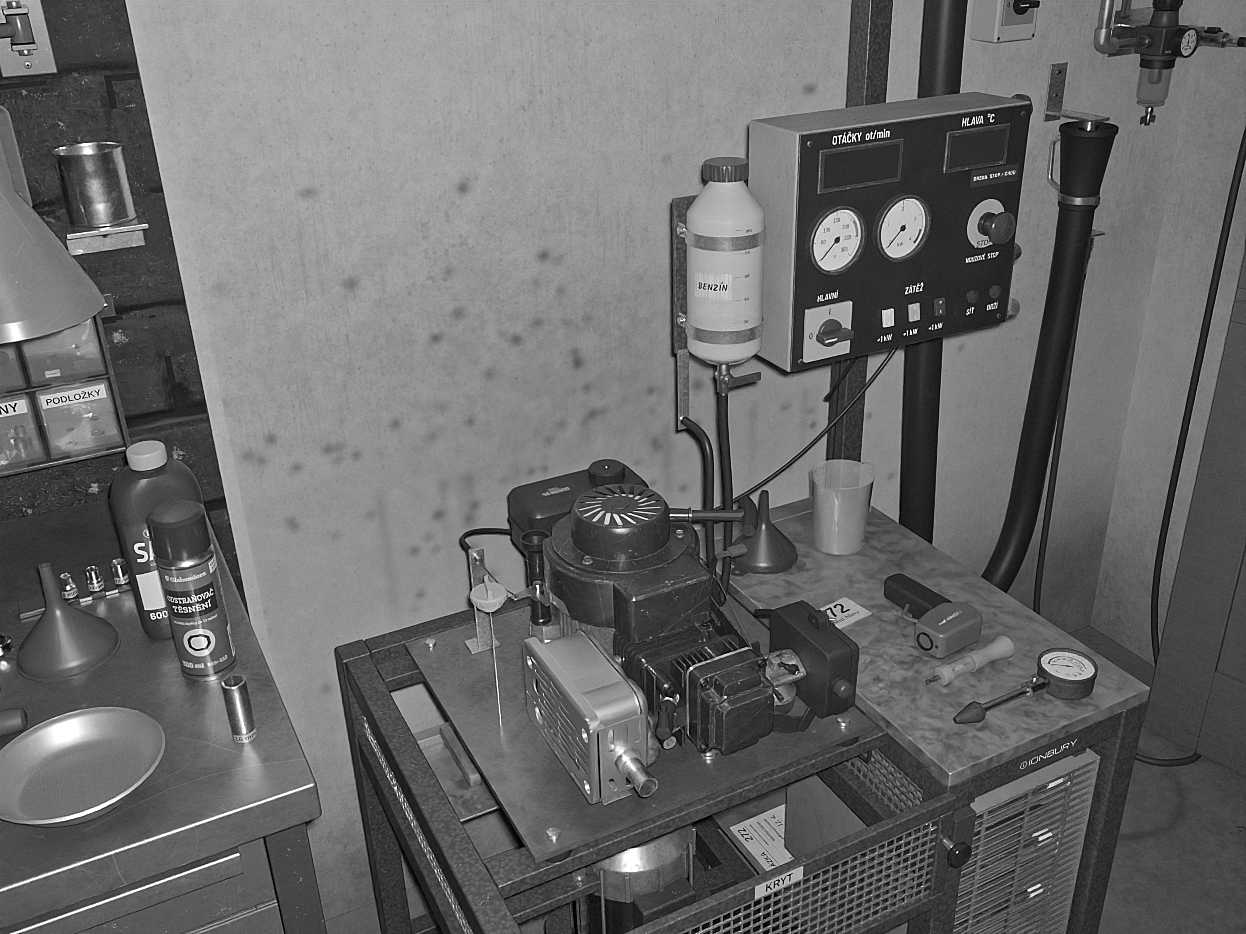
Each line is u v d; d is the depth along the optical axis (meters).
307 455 1.704
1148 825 2.209
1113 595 2.713
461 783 1.571
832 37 1.843
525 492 1.519
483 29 1.584
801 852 1.777
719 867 1.920
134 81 1.428
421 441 1.781
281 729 1.130
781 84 1.833
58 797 1.030
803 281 1.337
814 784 1.692
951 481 2.375
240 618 1.306
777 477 2.150
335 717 1.903
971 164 1.381
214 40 1.437
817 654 1.308
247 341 1.599
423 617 1.907
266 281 1.579
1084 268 2.145
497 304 1.752
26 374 1.403
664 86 1.741
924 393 1.934
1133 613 2.671
